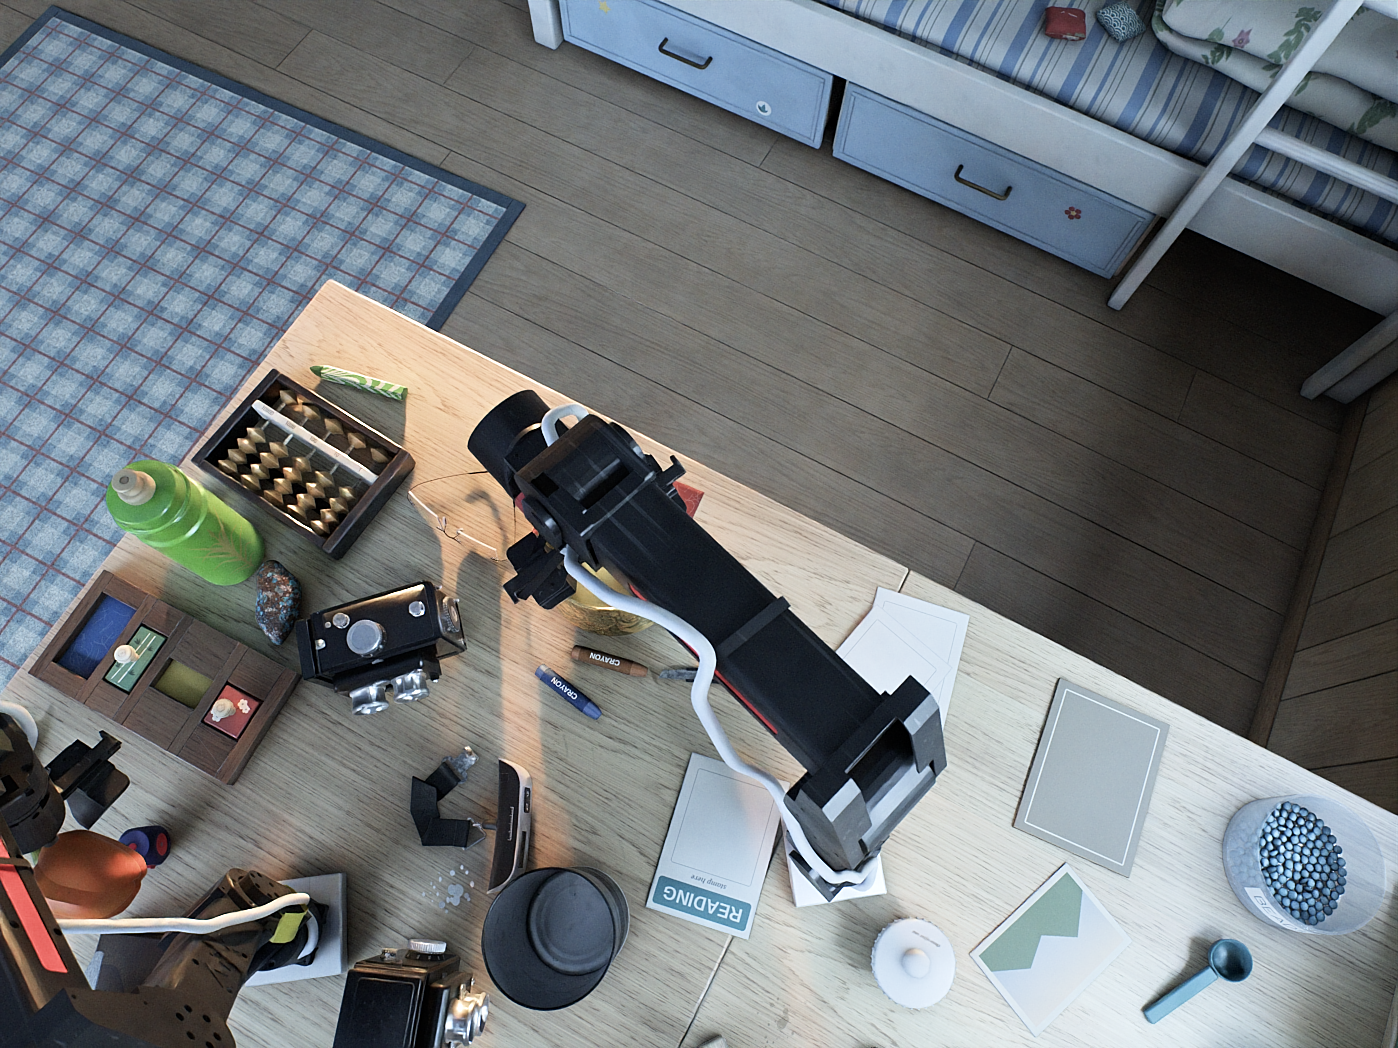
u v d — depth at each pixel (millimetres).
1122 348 1980
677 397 1899
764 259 2022
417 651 867
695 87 2108
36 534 1745
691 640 481
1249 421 1931
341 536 954
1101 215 1861
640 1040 835
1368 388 1882
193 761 888
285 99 2130
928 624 975
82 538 1746
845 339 1961
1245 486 1879
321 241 1992
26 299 1919
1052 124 1734
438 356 1065
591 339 1938
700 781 912
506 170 2080
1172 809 922
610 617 881
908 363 1947
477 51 2199
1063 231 1947
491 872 858
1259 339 2002
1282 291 2048
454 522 997
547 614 967
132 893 776
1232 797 928
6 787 611
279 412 1034
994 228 2075
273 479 978
